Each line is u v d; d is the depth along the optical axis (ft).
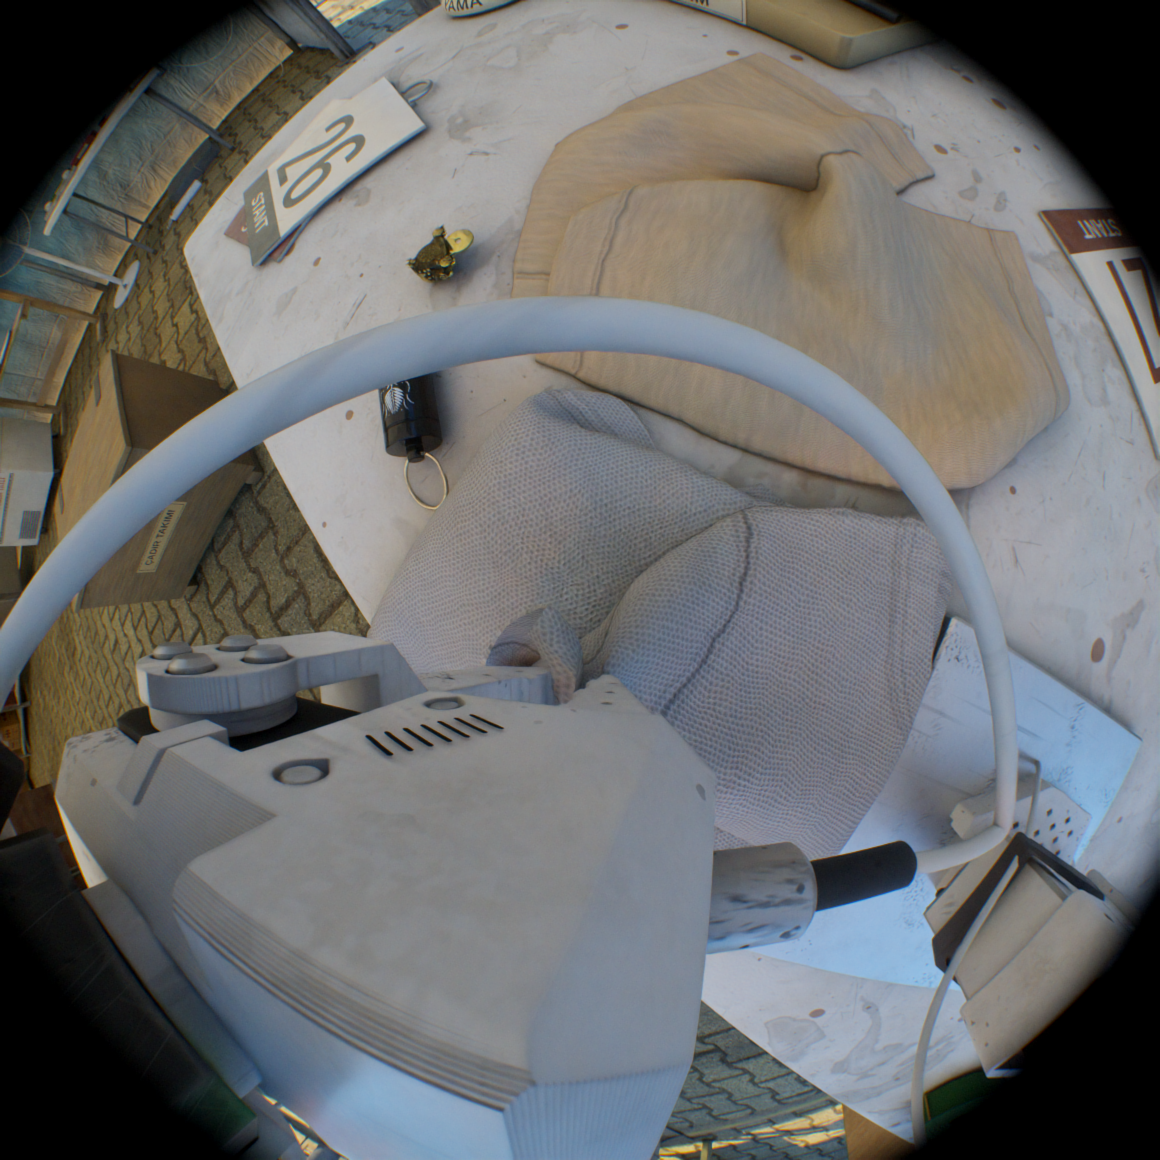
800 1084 2.780
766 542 0.456
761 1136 2.899
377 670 0.198
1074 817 0.340
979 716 0.435
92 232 4.080
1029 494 0.425
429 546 0.563
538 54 0.546
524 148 0.574
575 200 0.544
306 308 0.702
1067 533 0.406
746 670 0.434
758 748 0.413
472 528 0.526
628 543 0.505
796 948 0.511
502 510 0.511
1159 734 0.328
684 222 0.473
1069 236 0.311
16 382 4.710
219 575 4.097
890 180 0.413
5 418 4.493
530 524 0.509
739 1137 2.990
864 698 0.443
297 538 3.738
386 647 0.204
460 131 0.602
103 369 2.467
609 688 0.297
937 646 0.461
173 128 3.637
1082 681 0.403
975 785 0.436
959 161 0.371
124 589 3.239
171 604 4.445
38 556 6.767
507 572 0.521
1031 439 0.415
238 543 3.974
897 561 0.450
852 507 0.505
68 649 6.097
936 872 0.451
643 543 0.505
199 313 4.176
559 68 0.540
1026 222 0.351
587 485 0.498
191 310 4.258
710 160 0.457
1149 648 0.346
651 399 0.544
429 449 0.632
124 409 2.413
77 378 5.739
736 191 0.439
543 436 0.502
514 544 0.516
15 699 8.270
